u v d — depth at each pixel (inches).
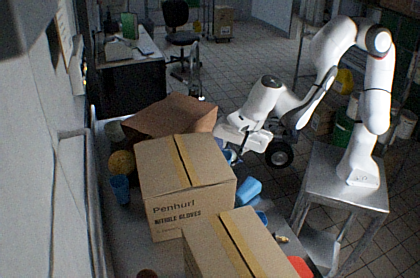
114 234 35.85
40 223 15.12
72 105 36.84
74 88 37.49
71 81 36.76
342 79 91.54
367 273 64.99
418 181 93.49
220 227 26.29
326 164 50.63
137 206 40.01
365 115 38.59
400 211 81.99
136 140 50.48
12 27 5.57
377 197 43.62
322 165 50.40
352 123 85.29
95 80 94.92
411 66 65.58
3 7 5.22
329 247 61.96
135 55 104.92
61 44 24.98
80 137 39.90
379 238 74.02
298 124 35.03
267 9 251.73
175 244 35.14
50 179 19.71
